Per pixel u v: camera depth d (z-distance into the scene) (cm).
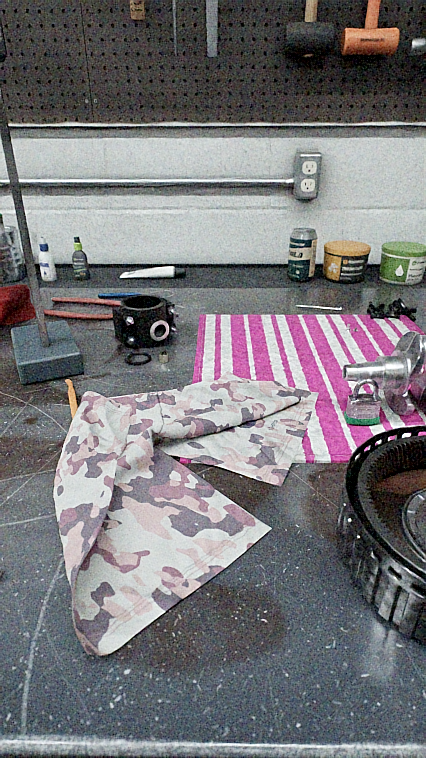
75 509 46.9
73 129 113.2
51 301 104.4
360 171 116.9
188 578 41.5
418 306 101.0
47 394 69.5
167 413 64.3
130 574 41.9
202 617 38.5
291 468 54.7
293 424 61.5
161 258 128.0
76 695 33.3
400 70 105.0
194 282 117.0
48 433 60.9
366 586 38.9
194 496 50.4
